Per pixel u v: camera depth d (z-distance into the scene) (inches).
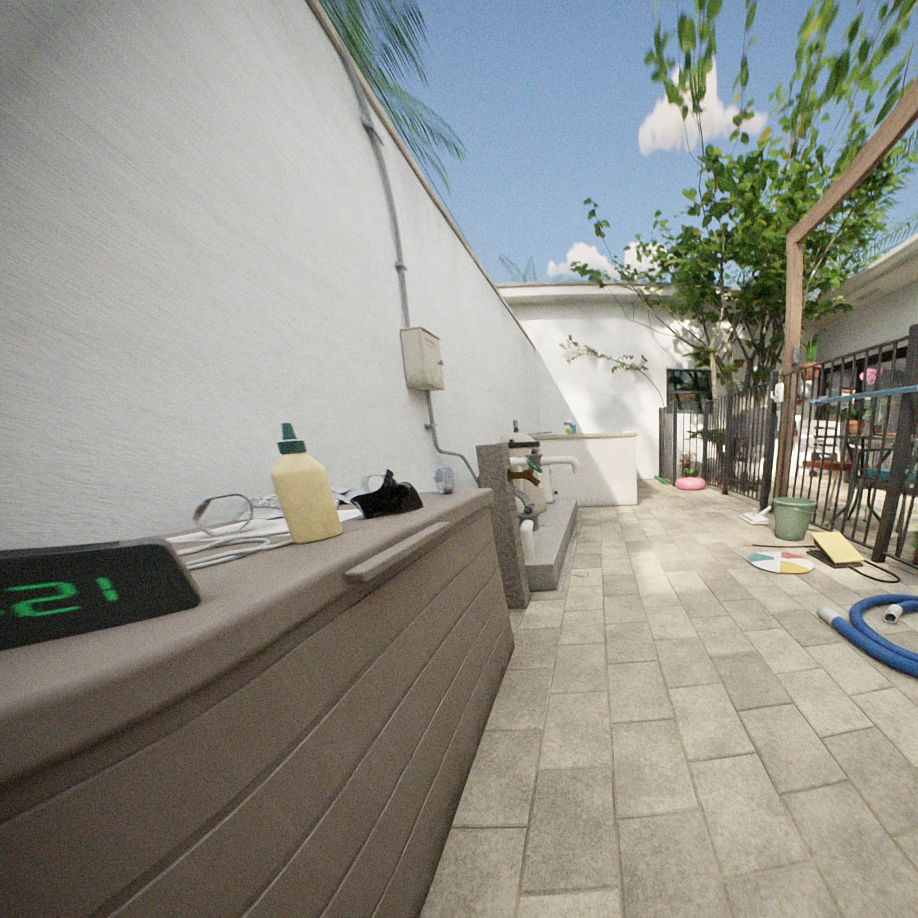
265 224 28.34
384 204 45.02
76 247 19.34
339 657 12.42
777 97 130.72
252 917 8.14
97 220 20.20
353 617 13.57
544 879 16.56
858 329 162.77
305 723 10.20
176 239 22.78
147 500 19.95
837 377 272.90
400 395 53.84
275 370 29.24
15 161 18.90
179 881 6.96
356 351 41.58
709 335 192.95
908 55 82.20
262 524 20.59
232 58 29.24
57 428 17.55
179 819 6.87
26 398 17.10
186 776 6.94
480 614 29.48
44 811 5.68
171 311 21.84
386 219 45.56
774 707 29.92
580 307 180.50
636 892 15.93
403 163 50.06
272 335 28.68
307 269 32.32
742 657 37.65
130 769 6.28
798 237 79.09
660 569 64.80
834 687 31.81
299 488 14.32
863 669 34.08
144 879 6.65
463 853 17.71
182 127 24.79
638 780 23.28
